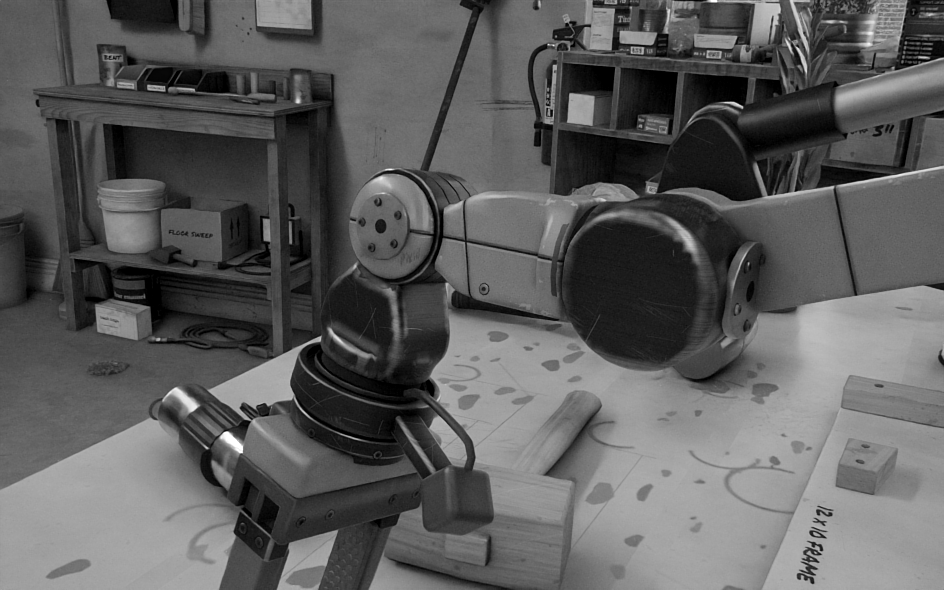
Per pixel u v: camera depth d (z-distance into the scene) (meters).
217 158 3.830
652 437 0.971
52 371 3.395
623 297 0.302
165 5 3.653
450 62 3.428
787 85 1.374
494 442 0.947
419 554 0.725
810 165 1.338
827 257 0.297
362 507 0.396
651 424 1.000
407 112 3.529
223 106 3.284
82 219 4.027
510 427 0.981
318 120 3.543
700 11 2.723
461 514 0.336
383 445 0.375
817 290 0.301
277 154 3.304
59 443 2.876
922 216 0.280
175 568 0.729
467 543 0.697
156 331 3.813
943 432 0.966
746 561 0.764
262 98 3.430
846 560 0.738
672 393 1.082
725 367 1.165
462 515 0.337
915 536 0.776
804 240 0.300
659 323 0.297
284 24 3.533
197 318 3.977
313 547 0.760
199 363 3.507
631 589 0.721
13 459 2.776
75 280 3.744
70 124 3.920
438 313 0.381
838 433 0.953
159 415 0.886
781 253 0.304
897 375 1.161
